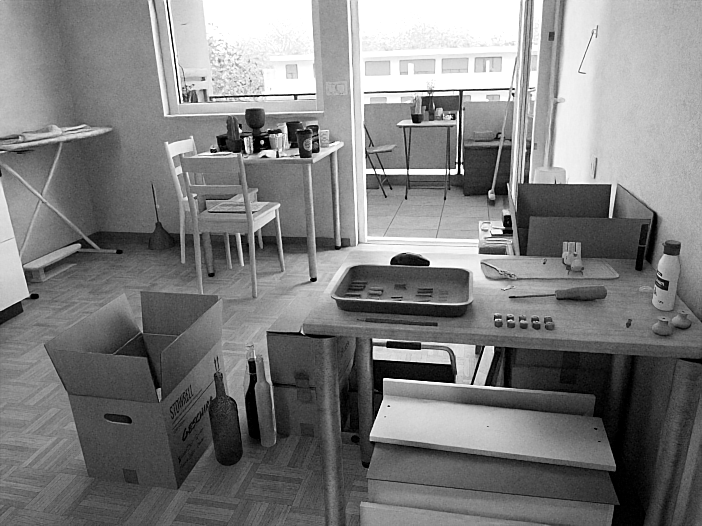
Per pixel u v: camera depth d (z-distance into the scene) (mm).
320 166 3790
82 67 3908
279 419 1892
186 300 1929
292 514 1557
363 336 1085
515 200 3550
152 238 4019
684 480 1197
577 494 1197
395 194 5516
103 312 1829
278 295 3109
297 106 3762
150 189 4127
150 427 1599
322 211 3899
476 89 5455
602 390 1612
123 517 1564
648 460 1437
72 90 3985
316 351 1136
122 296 1932
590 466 1276
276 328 1803
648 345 971
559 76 3213
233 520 1542
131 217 4245
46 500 1635
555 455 1304
